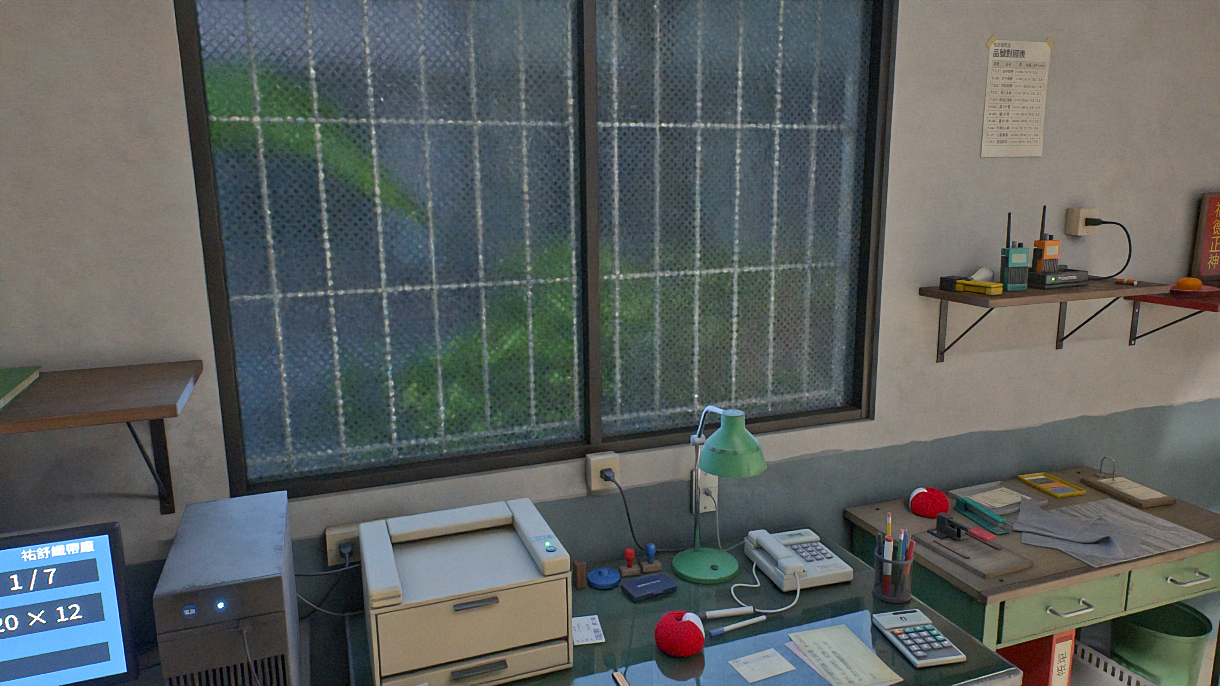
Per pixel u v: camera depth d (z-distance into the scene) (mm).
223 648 1194
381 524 1625
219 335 1591
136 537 1587
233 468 1646
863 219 2118
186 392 1354
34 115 1406
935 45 2036
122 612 1323
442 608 1413
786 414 2150
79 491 1537
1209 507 2770
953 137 2108
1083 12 2183
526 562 1532
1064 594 1854
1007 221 2225
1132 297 2410
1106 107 2275
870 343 2161
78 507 1542
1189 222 2478
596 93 1770
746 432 1722
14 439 1485
